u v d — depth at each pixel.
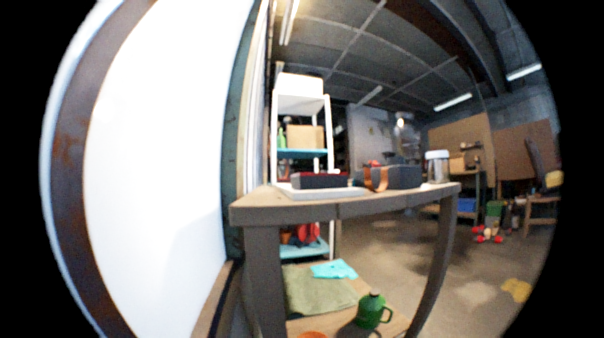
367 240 1.793
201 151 0.234
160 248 0.102
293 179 0.334
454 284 0.535
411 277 0.840
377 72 2.421
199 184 0.226
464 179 1.739
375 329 0.363
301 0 1.082
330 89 3.274
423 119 4.455
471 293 0.351
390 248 1.448
